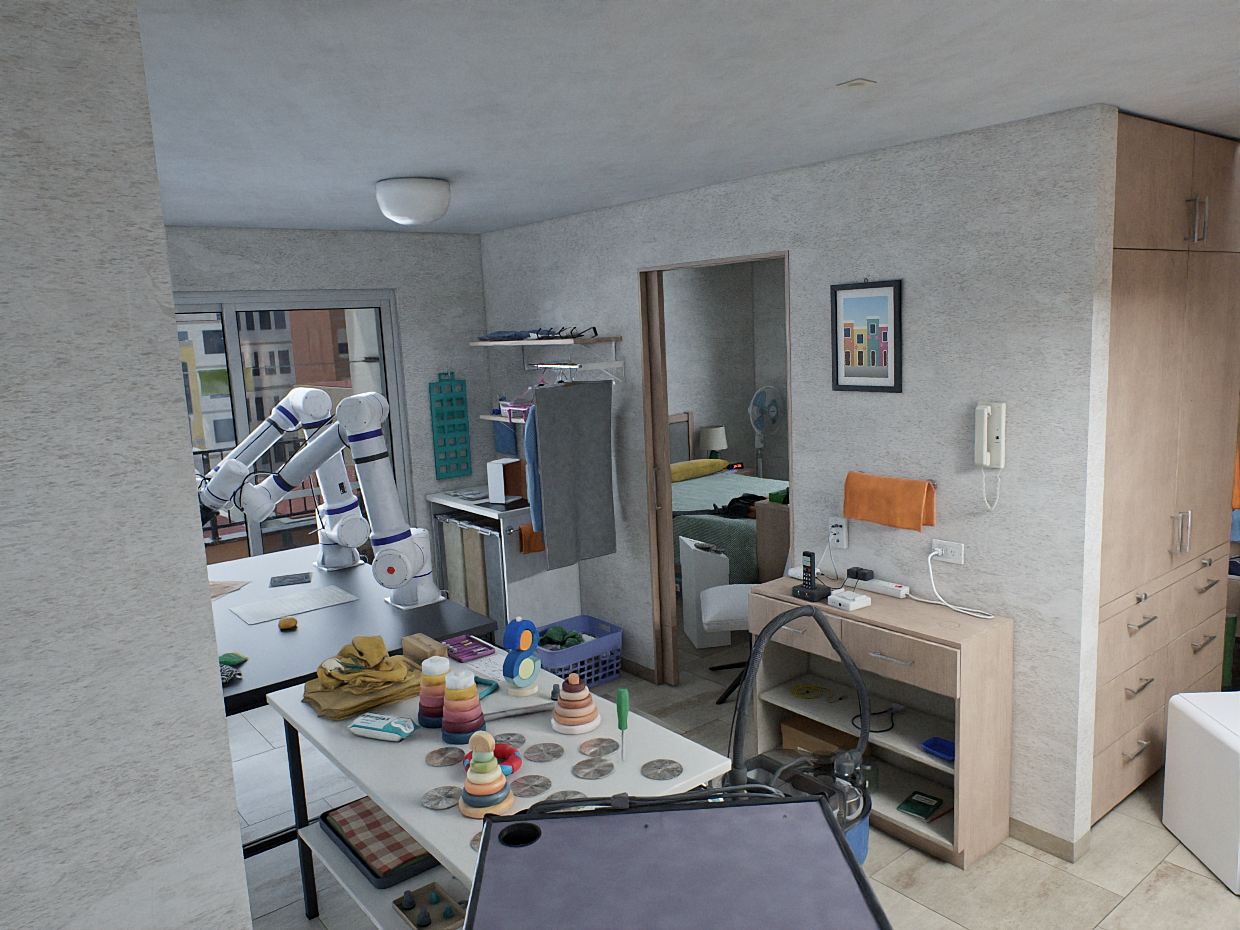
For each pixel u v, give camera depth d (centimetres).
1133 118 274.4
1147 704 326.5
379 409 347.1
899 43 192.4
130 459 150.7
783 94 232.0
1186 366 319.4
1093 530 283.8
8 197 136.8
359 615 357.4
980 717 294.1
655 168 335.1
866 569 343.3
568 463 434.7
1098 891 283.7
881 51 197.7
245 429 465.1
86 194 143.2
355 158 289.1
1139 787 342.8
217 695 163.3
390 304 507.6
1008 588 302.6
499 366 538.4
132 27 145.0
